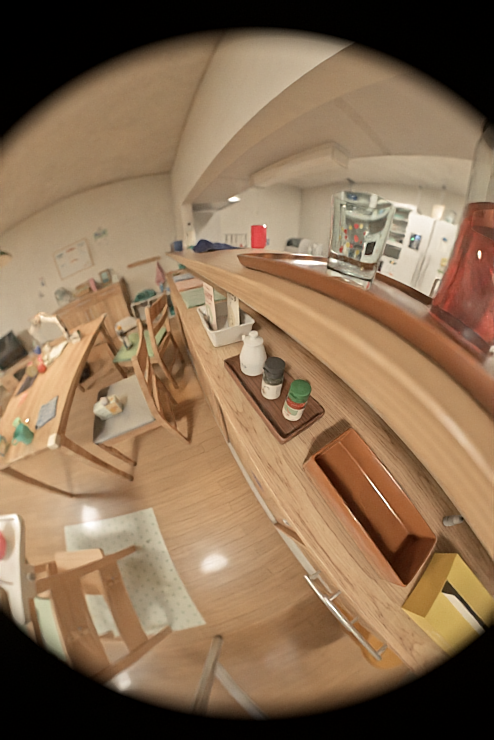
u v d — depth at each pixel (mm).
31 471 547
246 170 538
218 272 214
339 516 167
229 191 913
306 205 2181
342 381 381
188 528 667
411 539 113
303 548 267
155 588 345
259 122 159
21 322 999
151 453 986
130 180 928
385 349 71
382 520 154
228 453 1039
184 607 293
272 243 2707
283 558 559
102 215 1065
